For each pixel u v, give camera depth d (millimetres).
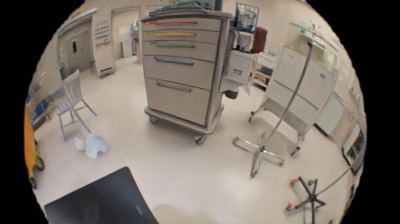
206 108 962
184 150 1155
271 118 1714
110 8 1423
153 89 1042
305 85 948
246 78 697
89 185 740
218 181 953
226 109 1730
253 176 964
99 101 1693
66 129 1149
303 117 1119
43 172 572
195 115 1052
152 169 977
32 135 526
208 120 1055
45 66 883
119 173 887
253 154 1180
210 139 1284
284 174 1006
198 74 799
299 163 1107
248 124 1531
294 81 1047
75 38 2300
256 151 1211
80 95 987
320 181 893
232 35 748
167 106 1112
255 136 1378
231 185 931
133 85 2143
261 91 2498
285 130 1536
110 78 2515
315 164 1089
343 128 1265
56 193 529
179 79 881
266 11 1559
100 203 661
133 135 1226
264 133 1303
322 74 698
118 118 1404
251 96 2190
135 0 1683
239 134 1377
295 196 816
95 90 2023
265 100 1497
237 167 1060
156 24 594
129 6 1745
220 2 495
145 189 842
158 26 630
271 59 1958
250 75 696
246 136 1364
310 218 601
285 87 1179
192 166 1040
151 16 559
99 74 2628
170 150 1140
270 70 2464
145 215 687
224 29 542
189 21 535
